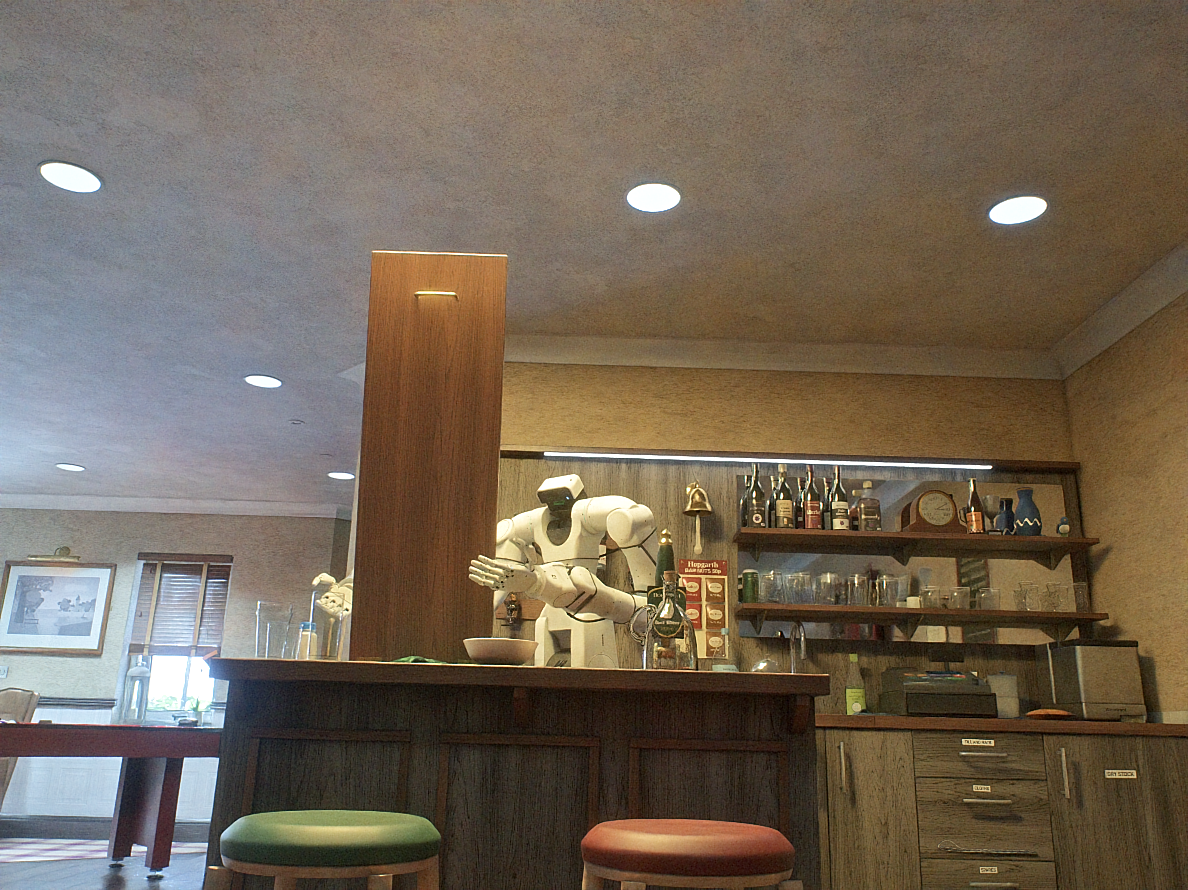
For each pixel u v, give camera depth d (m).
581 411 4.245
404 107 2.722
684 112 2.710
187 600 7.461
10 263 3.721
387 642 2.349
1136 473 3.745
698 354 4.306
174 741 5.320
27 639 7.289
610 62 2.517
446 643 2.351
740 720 1.975
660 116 2.731
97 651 7.256
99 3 2.358
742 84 2.588
